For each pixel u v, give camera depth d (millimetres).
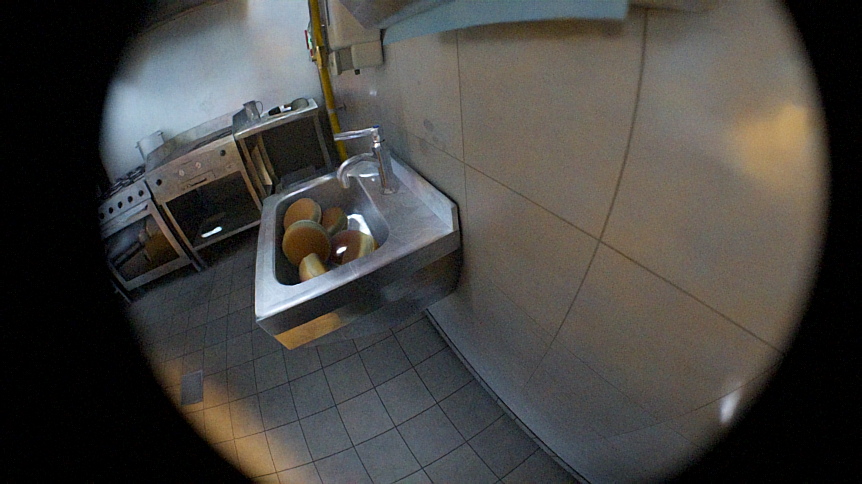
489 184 300
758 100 66
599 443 263
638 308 168
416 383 812
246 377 680
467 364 829
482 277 413
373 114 643
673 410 136
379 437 592
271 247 365
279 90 1748
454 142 335
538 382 380
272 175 1920
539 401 411
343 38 369
